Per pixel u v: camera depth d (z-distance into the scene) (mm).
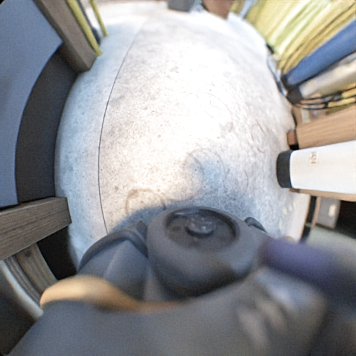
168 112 196
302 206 421
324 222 311
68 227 147
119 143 177
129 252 80
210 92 216
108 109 164
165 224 116
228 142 231
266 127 271
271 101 289
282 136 303
